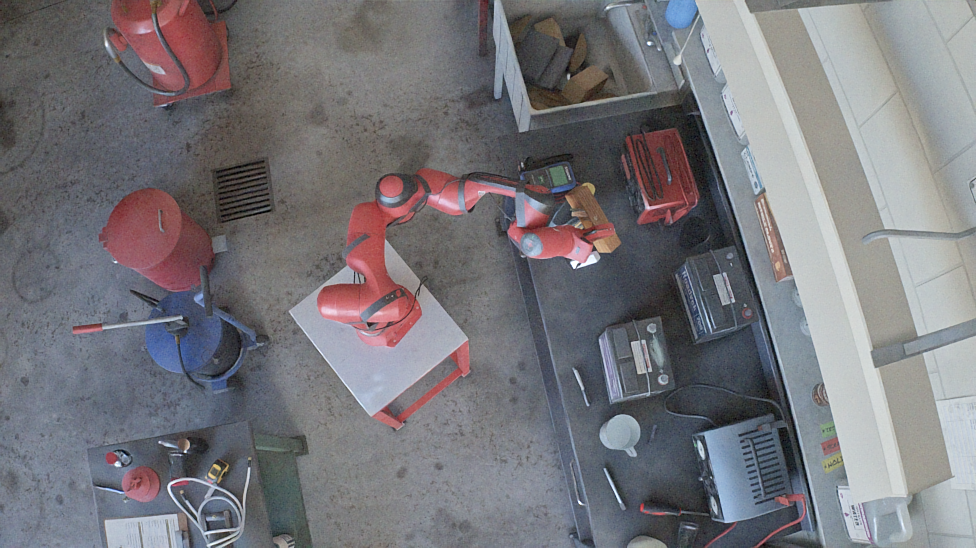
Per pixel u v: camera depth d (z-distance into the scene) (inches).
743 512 83.08
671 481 91.37
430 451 126.79
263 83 144.50
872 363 46.51
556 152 102.51
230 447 92.15
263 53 146.30
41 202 138.17
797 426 71.69
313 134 141.60
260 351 130.95
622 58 118.21
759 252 76.12
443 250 135.81
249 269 134.76
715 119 79.98
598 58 122.19
